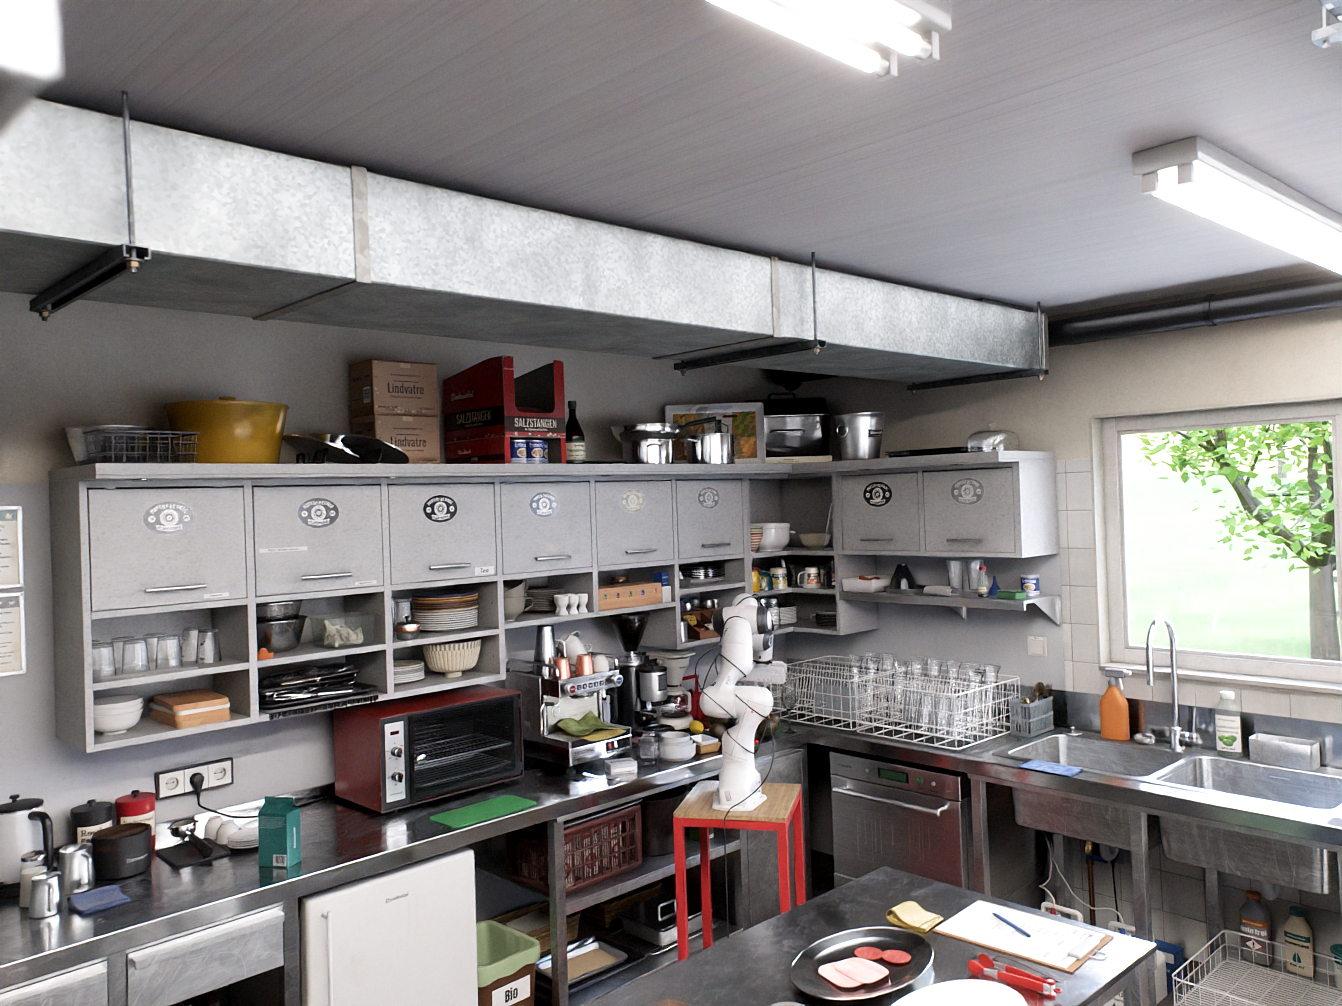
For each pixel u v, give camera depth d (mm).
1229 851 3296
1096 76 1795
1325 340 3559
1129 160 2262
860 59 1482
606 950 3866
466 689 3766
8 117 240
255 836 3091
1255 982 3504
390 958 3033
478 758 3553
